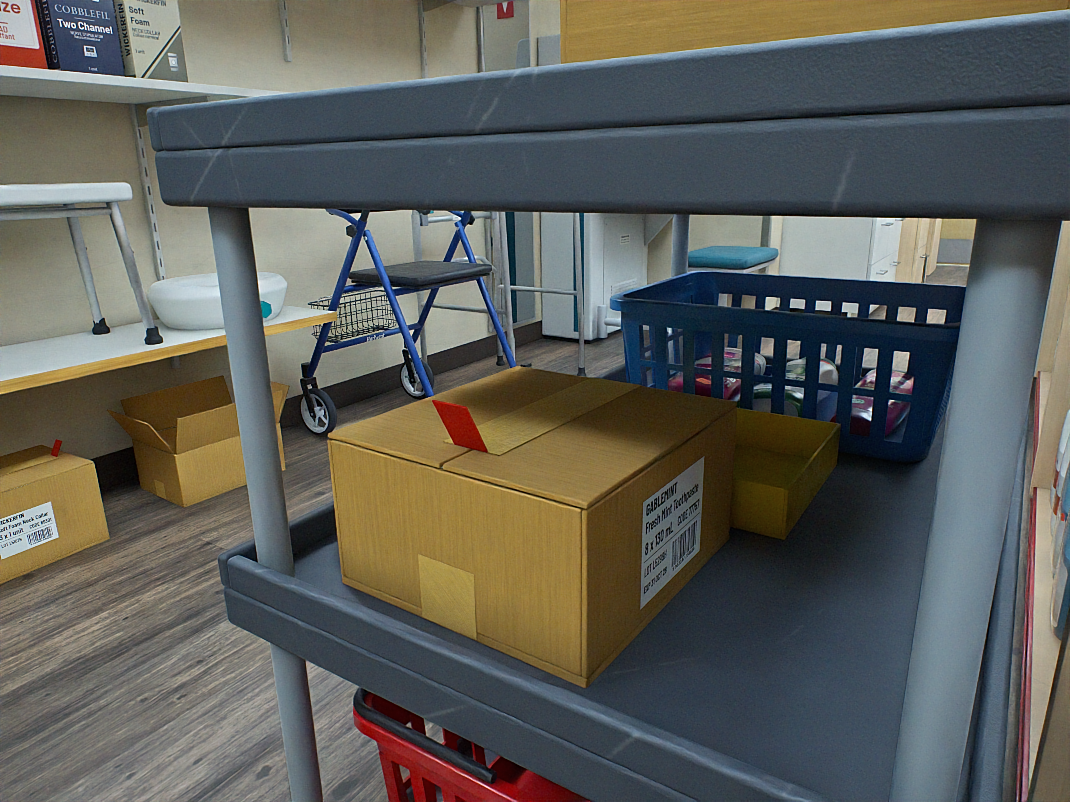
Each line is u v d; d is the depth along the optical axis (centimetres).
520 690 40.7
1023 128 22.4
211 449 202.3
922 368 71.6
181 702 124.8
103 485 210.4
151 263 213.0
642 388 61.5
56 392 196.7
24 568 166.1
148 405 211.7
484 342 351.5
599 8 33.1
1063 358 162.0
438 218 289.9
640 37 32.4
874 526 63.0
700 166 28.0
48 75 150.0
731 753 38.8
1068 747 69.2
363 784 107.3
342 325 276.6
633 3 32.2
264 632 54.0
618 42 33.0
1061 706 68.7
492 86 32.1
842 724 40.7
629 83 28.7
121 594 157.6
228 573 55.0
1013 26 21.9
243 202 43.2
